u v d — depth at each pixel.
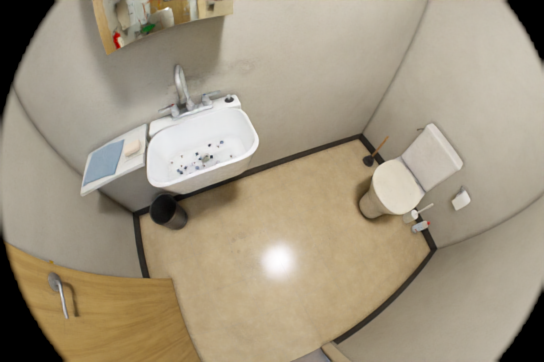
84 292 0.217
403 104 1.186
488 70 0.349
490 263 0.364
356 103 1.284
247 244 1.205
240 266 1.115
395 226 1.368
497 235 0.450
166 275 0.984
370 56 0.873
